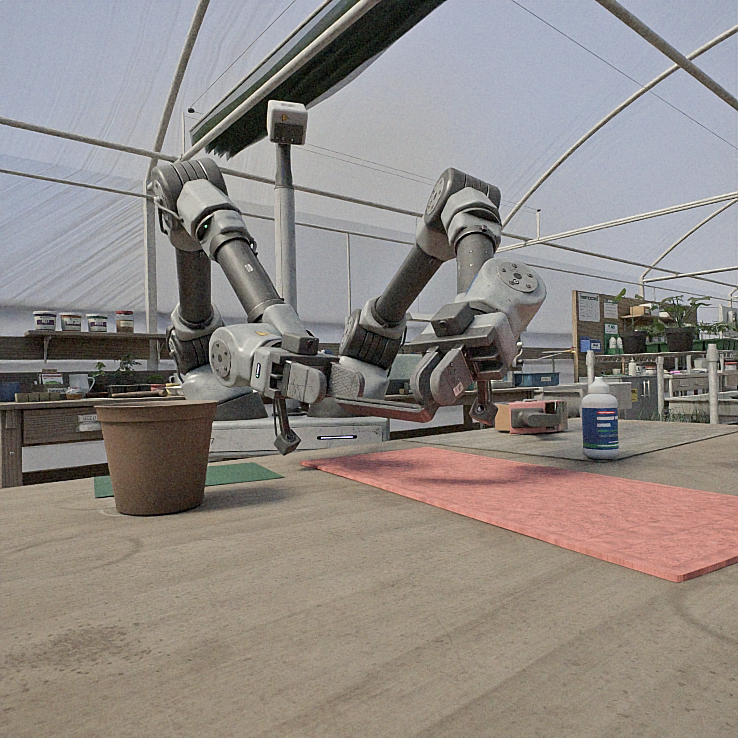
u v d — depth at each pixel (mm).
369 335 1316
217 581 340
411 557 375
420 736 190
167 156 2806
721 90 2255
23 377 2674
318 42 1804
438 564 360
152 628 278
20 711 210
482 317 583
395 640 259
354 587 325
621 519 440
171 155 2822
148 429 495
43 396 2240
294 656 246
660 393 2583
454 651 247
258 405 1336
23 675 236
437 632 266
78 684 228
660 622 270
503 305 607
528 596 306
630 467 698
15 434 2095
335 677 228
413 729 194
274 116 1317
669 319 6738
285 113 1318
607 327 6185
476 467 698
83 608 304
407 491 565
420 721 198
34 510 542
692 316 7681
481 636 261
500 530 434
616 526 421
